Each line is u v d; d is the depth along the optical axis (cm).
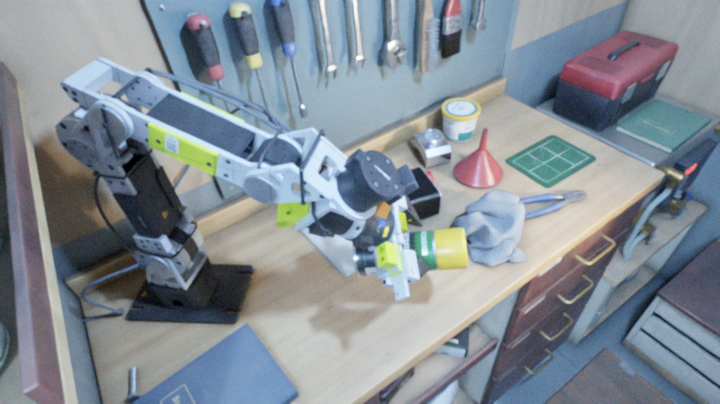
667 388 146.0
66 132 52.0
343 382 66.9
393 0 82.7
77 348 69.8
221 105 77.7
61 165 69.2
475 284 78.4
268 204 97.0
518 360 124.6
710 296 131.6
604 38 145.8
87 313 79.9
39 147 65.9
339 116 95.3
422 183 89.9
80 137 50.9
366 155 47.3
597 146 105.1
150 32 65.8
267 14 73.3
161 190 63.0
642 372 150.5
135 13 63.3
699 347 132.9
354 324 74.2
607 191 93.5
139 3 62.9
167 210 64.8
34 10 56.7
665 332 139.8
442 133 103.2
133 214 60.3
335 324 74.5
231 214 92.4
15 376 27.0
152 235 63.1
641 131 121.5
